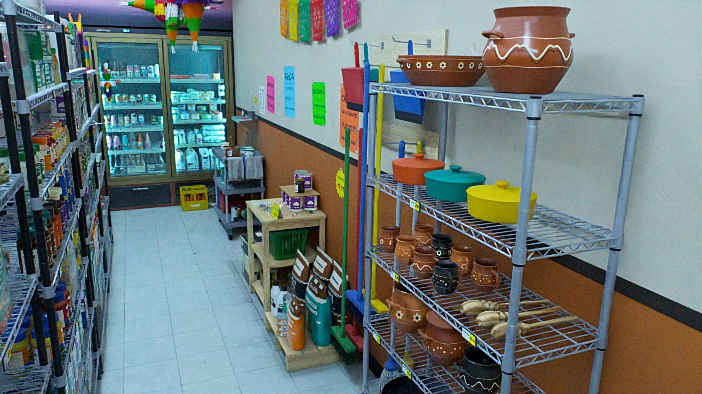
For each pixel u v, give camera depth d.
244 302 4.007
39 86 1.884
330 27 3.271
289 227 3.608
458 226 2.175
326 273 3.409
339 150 3.374
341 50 3.207
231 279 4.421
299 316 3.063
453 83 1.722
